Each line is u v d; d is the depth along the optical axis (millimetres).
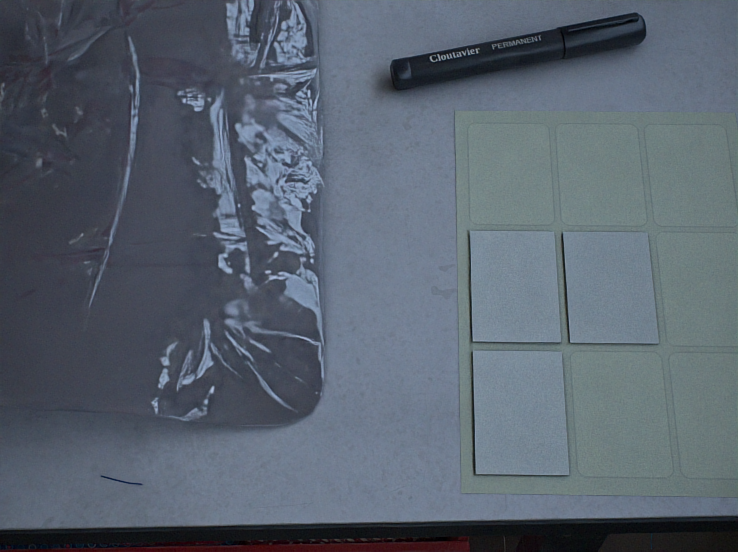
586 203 600
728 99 629
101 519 528
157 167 615
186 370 561
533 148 616
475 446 540
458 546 1186
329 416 549
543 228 594
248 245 592
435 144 619
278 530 527
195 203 604
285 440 544
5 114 632
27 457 542
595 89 634
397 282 581
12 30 659
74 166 616
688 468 534
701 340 564
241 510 529
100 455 542
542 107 629
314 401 553
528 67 641
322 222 598
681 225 594
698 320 569
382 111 629
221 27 658
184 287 582
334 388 556
